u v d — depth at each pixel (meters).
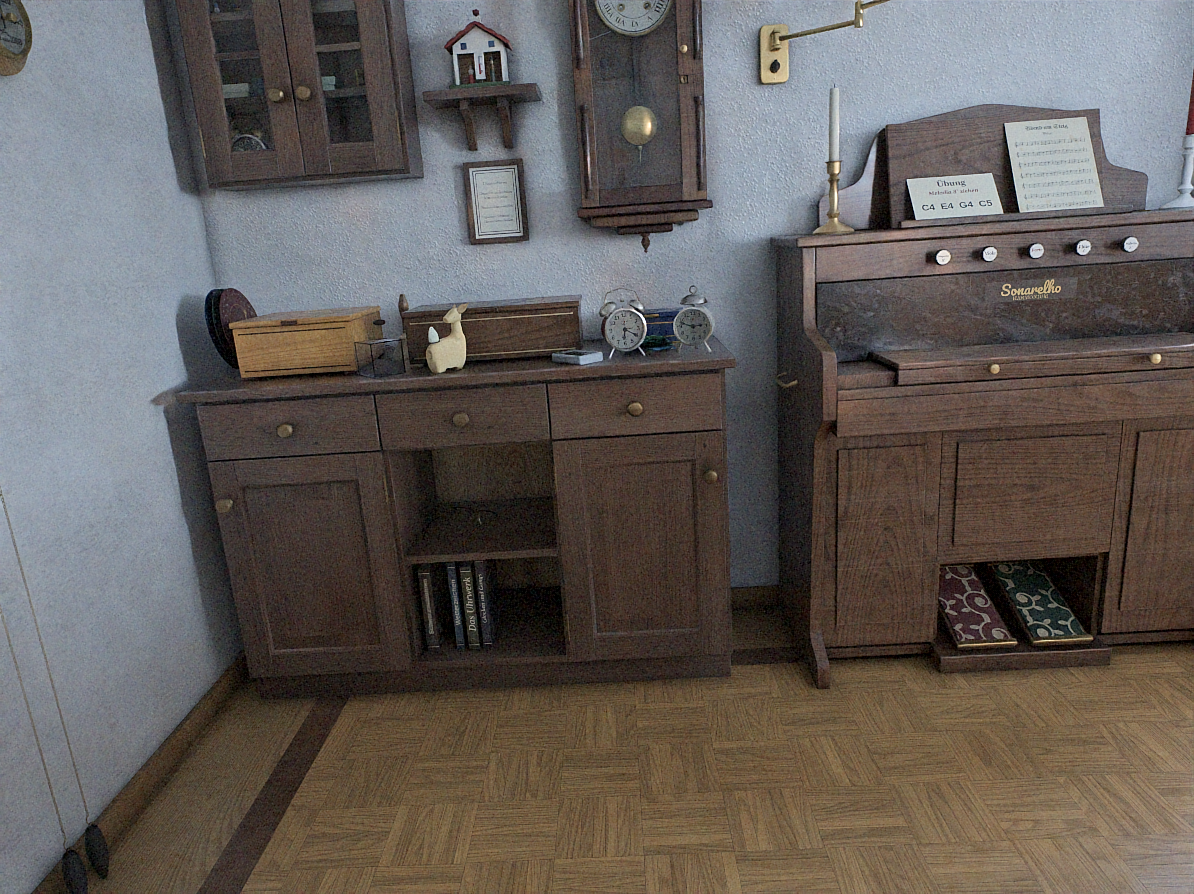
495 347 1.871
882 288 1.804
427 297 2.147
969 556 1.912
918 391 1.689
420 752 1.783
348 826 1.570
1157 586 1.915
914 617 1.950
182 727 1.839
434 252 2.116
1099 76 1.973
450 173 2.064
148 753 1.729
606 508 1.837
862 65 1.978
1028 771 1.587
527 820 1.551
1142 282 1.789
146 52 1.885
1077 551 1.903
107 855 1.471
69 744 1.411
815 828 1.479
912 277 1.799
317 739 1.857
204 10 1.828
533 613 2.185
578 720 1.859
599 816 1.548
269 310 2.165
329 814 1.607
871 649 1.999
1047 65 1.970
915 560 1.912
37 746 1.412
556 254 2.111
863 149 2.028
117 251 1.728
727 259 2.105
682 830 1.497
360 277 2.137
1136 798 1.496
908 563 1.914
